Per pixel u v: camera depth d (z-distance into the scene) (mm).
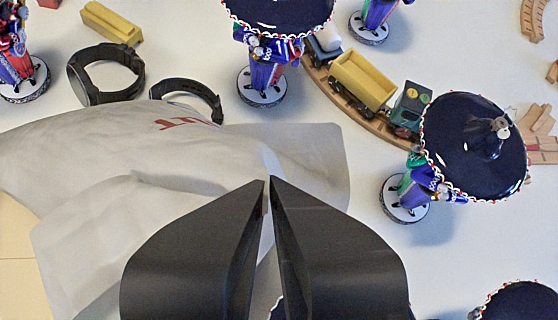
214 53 421
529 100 520
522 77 537
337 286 70
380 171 408
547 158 468
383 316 72
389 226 383
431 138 269
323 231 89
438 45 519
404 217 380
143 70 366
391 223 385
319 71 435
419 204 355
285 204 108
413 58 495
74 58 336
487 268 389
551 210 445
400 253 373
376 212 386
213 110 372
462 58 520
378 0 429
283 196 115
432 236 390
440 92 481
